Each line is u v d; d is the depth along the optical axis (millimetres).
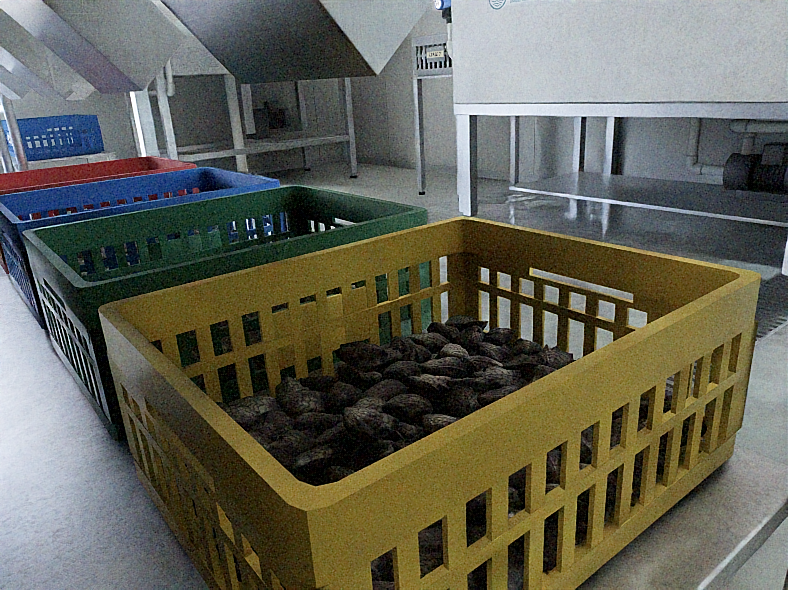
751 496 485
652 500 443
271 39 348
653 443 423
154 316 518
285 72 376
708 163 2392
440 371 605
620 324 588
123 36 594
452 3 2102
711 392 464
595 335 617
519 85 1962
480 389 574
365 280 657
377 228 732
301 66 356
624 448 399
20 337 901
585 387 347
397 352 653
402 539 280
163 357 393
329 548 253
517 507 420
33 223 858
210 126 3766
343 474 457
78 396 713
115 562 457
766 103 1435
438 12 3322
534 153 3049
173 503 447
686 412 444
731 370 487
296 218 1040
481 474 306
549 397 327
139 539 479
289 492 256
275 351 608
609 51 1690
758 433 947
